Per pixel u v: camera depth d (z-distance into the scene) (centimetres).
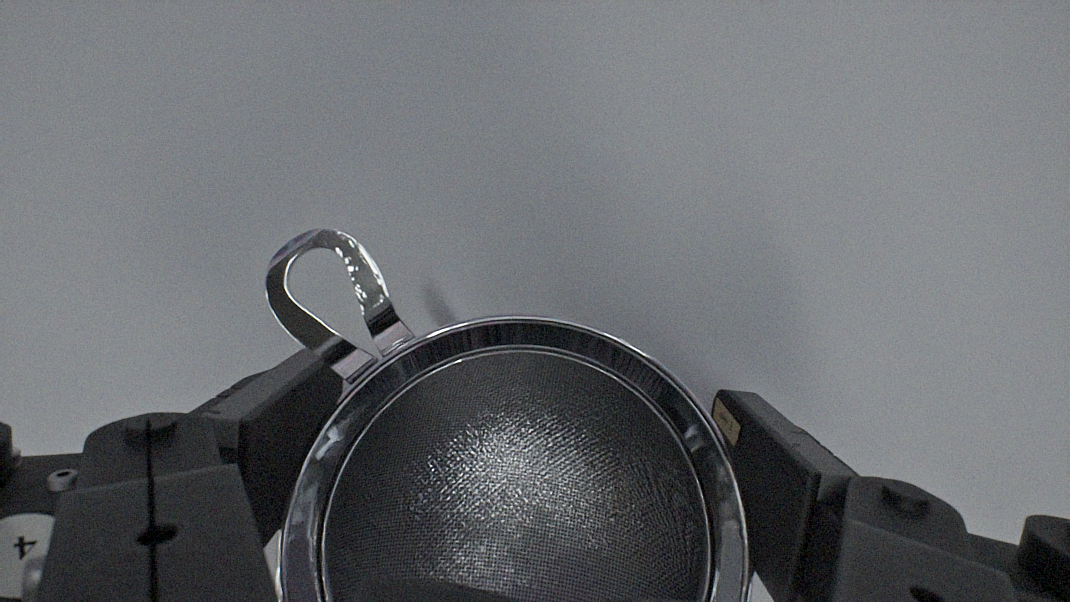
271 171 12.9
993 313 12.9
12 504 5.5
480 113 13.3
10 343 12.0
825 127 13.6
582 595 10.8
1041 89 14.0
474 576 11.1
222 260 12.5
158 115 13.0
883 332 12.7
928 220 13.3
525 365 10.4
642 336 12.5
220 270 12.4
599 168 13.2
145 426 6.1
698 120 13.5
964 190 13.4
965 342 12.8
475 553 11.3
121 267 12.4
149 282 12.3
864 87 13.8
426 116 13.3
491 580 11.1
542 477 11.8
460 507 11.5
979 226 13.3
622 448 11.0
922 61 14.0
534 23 13.8
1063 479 12.3
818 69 13.9
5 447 5.8
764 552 8.5
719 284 12.8
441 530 11.2
